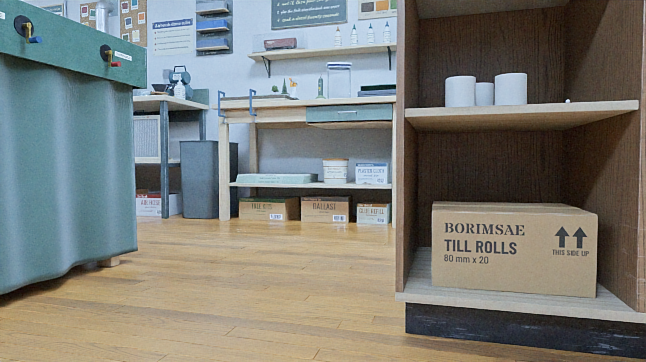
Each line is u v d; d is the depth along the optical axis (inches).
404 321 42.21
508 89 37.59
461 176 56.08
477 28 54.91
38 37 47.28
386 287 53.75
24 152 49.71
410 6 42.26
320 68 129.78
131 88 66.50
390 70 123.73
